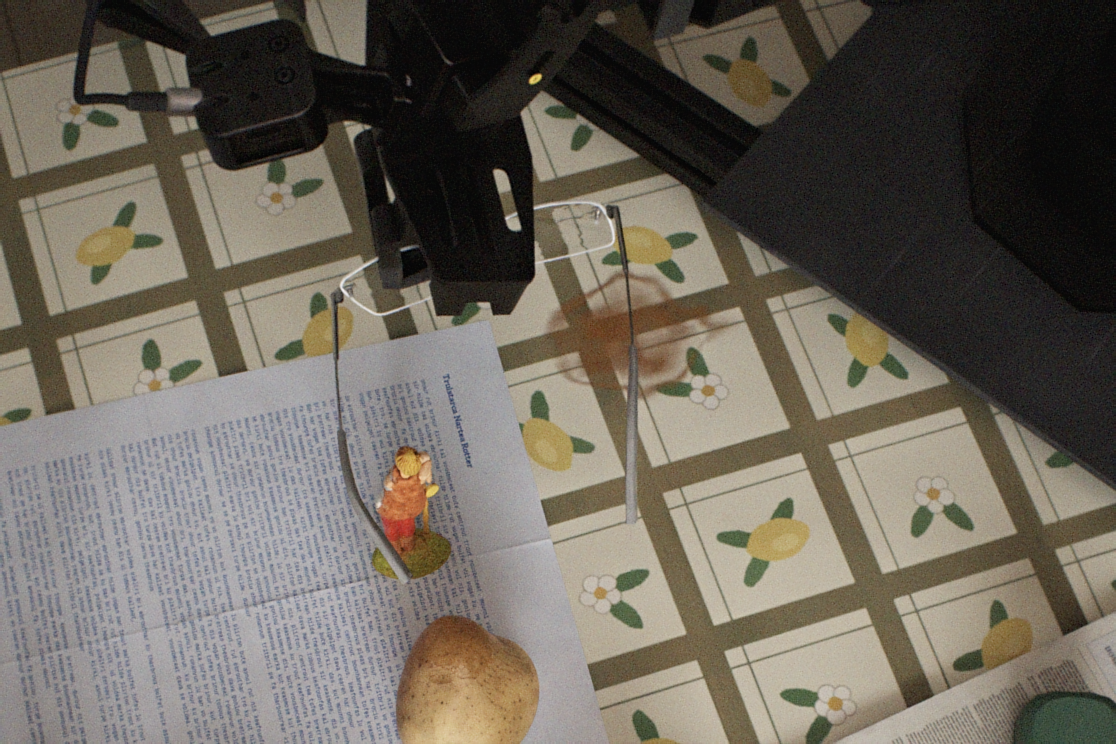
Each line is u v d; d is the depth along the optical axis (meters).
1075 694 1.104
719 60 1.289
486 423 1.191
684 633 1.152
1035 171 1.206
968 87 1.236
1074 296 1.177
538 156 1.257
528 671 1.093
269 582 1.150
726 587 1.163
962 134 1.223
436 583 1.154
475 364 1.204
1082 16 1.260
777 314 1.226
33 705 1.118
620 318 1.219
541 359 1.210
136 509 1.161
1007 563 1.179
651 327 1.221
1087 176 1.155
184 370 1.194
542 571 1.160
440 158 0.812
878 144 1.217
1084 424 1.158
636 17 1.300
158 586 1.145
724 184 1.202
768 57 1.292
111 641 1.133
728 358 1.214
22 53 2.159
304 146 0.771
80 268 1.214
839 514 1.184
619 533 1.171
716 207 1.196
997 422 1.209
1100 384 1.168
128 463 1.171
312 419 1.186
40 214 1.226
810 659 1.150
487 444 1.186
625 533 1.171
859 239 1.193
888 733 1.131
